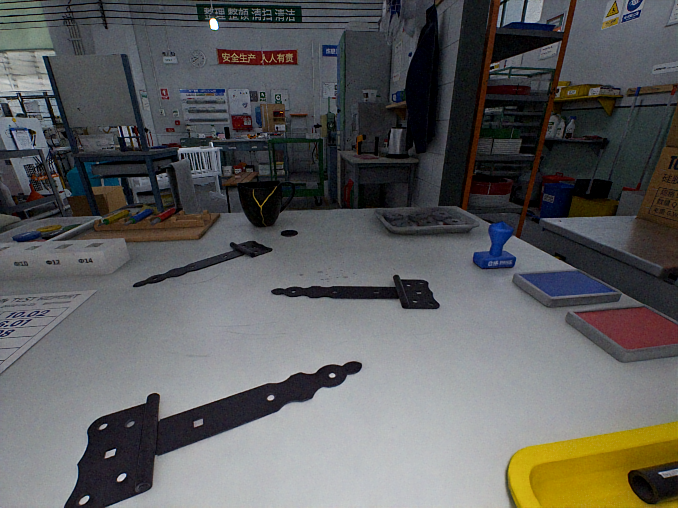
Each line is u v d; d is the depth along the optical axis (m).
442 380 0.212
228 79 5.918
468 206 1.978
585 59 3.211
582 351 0.237
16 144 3.193
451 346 0.245
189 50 5.641
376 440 0.171
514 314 0.286
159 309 0.296
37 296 0.317
